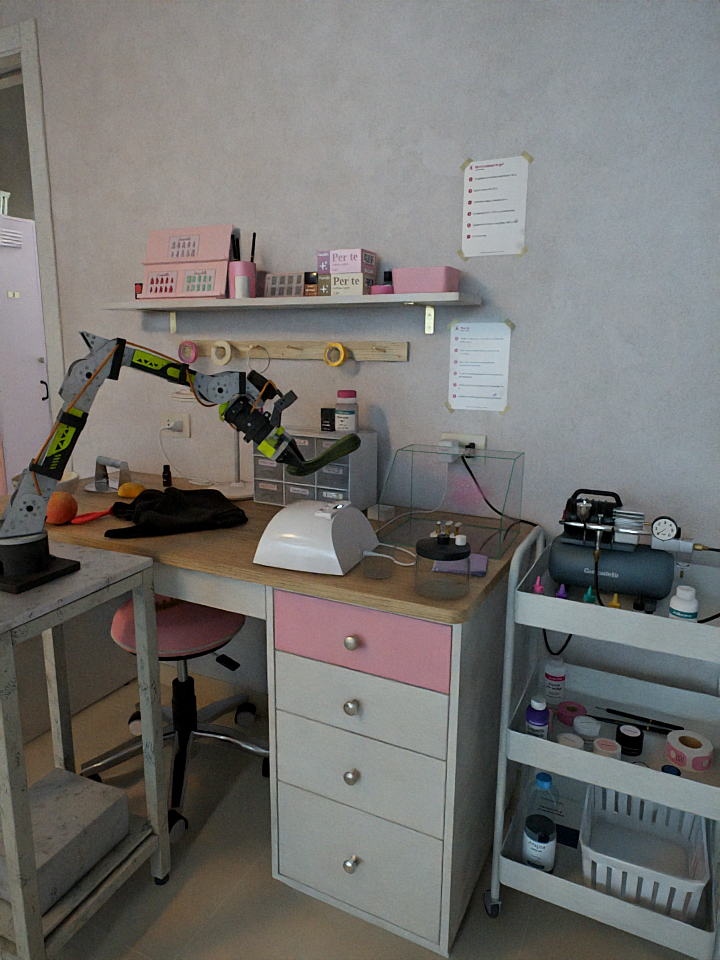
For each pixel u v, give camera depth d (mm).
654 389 1397
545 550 1403
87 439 2235
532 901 1391
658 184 1327
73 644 2031
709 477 1378
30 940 1092
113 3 1866
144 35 1837
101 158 1987
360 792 1238
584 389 1462
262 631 2025
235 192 1790
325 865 1312
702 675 1454
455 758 1128
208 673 2165
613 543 1239
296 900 1389
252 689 2087
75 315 2156
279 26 1645
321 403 1783
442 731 1131
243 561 1275
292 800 1322
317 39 1605
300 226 1717
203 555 1309
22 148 3710
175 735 1741
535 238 1454
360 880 1277
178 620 1603
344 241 1667
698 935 1118
